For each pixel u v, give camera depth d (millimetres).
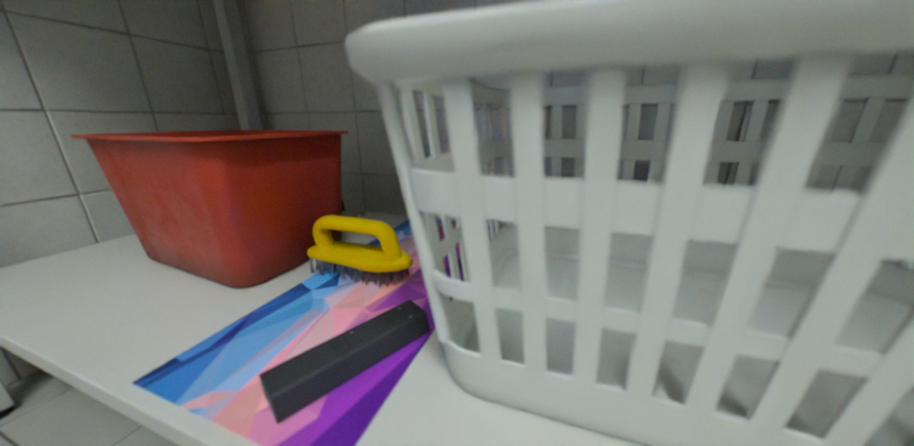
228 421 227
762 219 131
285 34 749
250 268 403
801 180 121
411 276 437
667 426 193
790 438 168
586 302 176
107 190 623
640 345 176
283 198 424
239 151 359
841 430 157
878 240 121
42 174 544
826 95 109
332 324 335
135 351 300
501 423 226
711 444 187
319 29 713
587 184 149
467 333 314
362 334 284
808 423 220
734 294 147
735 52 109
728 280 145
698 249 425
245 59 758
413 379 265
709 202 136
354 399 244
